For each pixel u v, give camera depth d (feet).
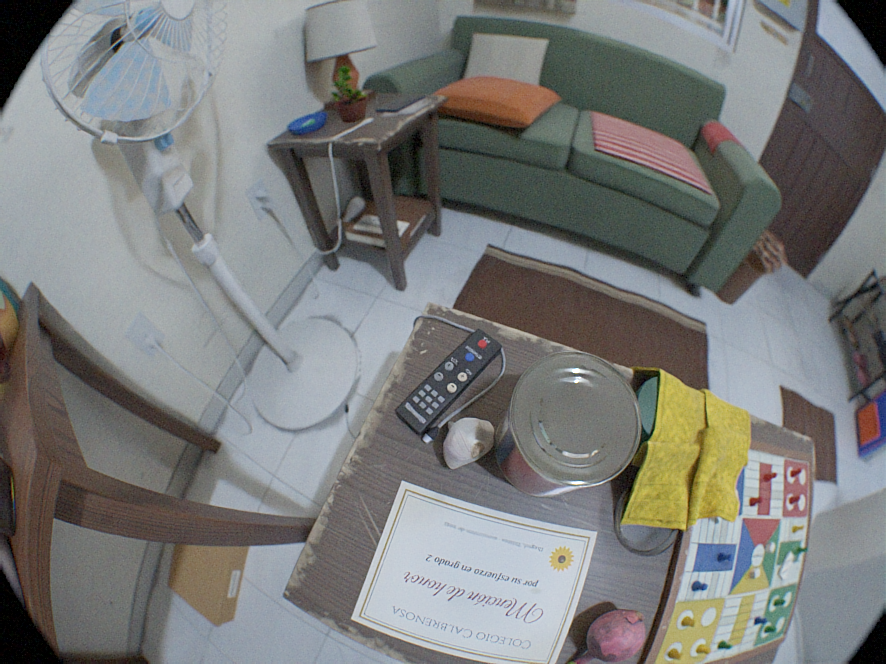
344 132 2.035
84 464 0.426
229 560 1.730
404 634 0.859
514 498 1.168
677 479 1.034
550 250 3.857
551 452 0.874
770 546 0.786
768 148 2.786
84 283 1.024
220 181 1.953
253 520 1.187
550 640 0.826
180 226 1.747
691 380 2.845
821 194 2.511
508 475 1.156
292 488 2.379
